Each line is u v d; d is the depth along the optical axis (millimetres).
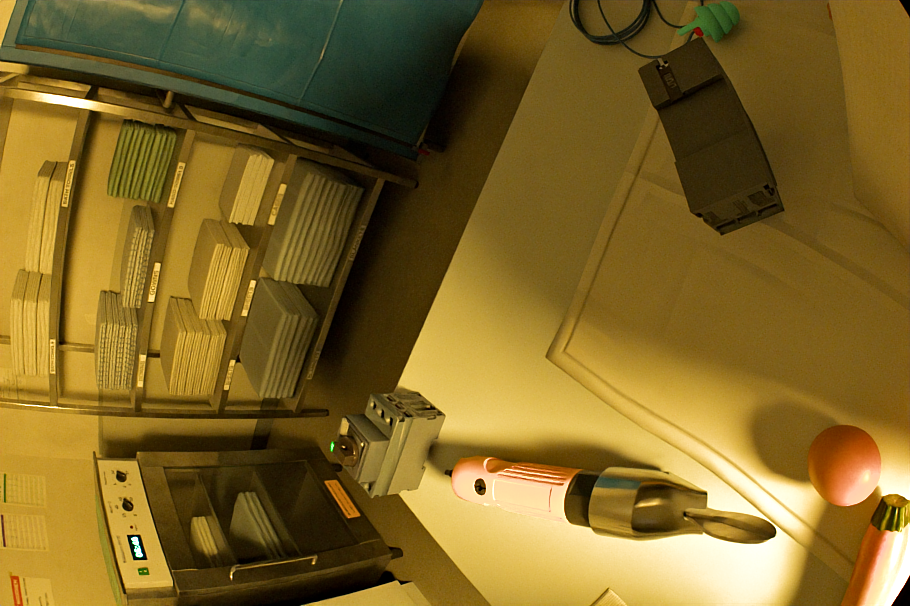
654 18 326
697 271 299
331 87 1308
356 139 1466
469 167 1688
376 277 2014
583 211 371
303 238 1745
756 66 263
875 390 195
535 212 406
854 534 185
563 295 379
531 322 399
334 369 2184
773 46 251
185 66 1043
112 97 1399
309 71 1240
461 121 1738
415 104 1485
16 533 1310
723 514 225
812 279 237
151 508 1304
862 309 208
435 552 1627
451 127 1774
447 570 1574
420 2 1323
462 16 1420
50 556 1351
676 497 252
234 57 1101
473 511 421
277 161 1585
